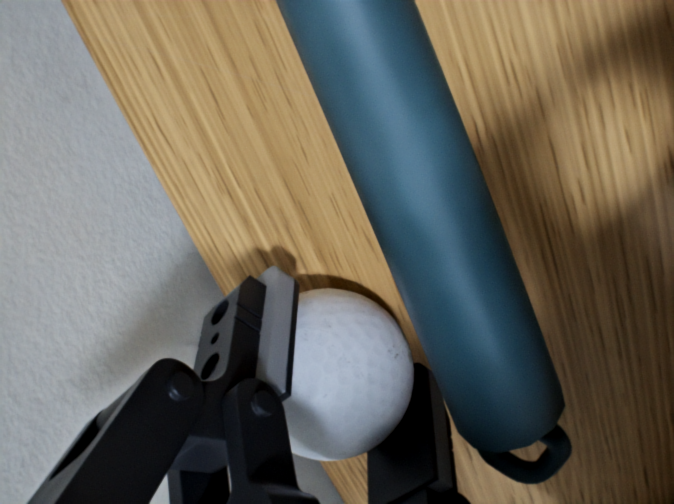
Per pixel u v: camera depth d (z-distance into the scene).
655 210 0.156
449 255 0.131
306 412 0.168
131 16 0.167
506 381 0.144
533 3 0.138
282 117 0.171
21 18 0.183
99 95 0.206
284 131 0.173
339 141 0.129
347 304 0.178
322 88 0.121
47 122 0.188
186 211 0.199
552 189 0.161
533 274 0.177
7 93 0.178
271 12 0.156
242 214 0.194
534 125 0.153
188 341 0.230
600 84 0.143
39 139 0.186
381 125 0.120
